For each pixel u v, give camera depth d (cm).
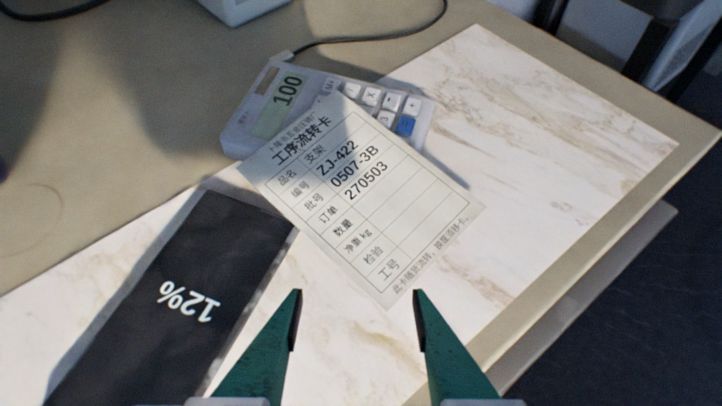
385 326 28.0
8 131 37.8
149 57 43.1
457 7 47.3
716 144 136.5
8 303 29.0
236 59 42.8
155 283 28.7
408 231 30.8
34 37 45.0
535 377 99.1
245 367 15.4
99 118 38.6
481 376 14.9
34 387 26.1
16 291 29.5
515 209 32.8
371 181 32.4
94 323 28.2
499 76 40.9
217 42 44.3
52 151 36.5
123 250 31.2
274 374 15.1
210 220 31.3
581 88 39.9
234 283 28.7
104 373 25.6
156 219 32.6
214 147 36.6
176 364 25.9
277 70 38.6
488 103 39.0
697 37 134.0
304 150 33.6
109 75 41.7
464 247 31.1
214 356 26.1
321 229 30.8
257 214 31.6
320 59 42.7
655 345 102.8
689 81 112.9
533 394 97.1
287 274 30.0
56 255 31.2
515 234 31.6
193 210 31.8
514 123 37.6
